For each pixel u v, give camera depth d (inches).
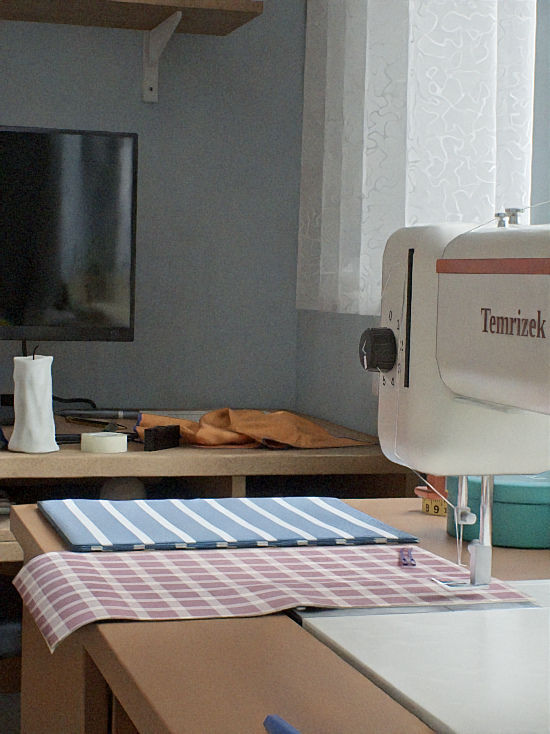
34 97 91.65
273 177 96.30
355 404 86.27
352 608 33.98
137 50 93.25
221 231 95.56
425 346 33.18
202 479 77.33
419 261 33.27
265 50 95.58
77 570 37.39
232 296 96.06
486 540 35.33
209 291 95.60
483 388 30.74
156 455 69.33
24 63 91.34
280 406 97.47
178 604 34.24
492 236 30.77
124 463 68.75
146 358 94.73
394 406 34.46
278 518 46.18
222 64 94.85
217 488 74.24
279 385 97.36
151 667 28.85
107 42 92.69
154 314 94.69
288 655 30.06
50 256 83.75
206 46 94.48
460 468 33.55
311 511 47.75
